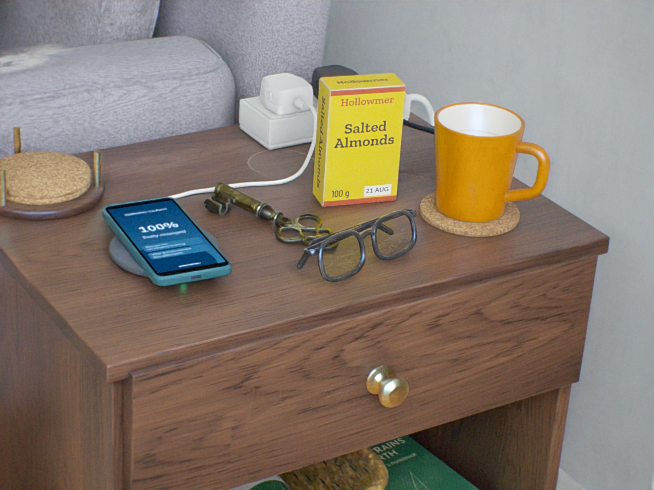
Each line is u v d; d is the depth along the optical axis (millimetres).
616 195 1741
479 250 1495
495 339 1499
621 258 1755
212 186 1583
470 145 1484
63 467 1446
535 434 1659
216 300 1383
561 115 1794
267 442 1399
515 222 1539
